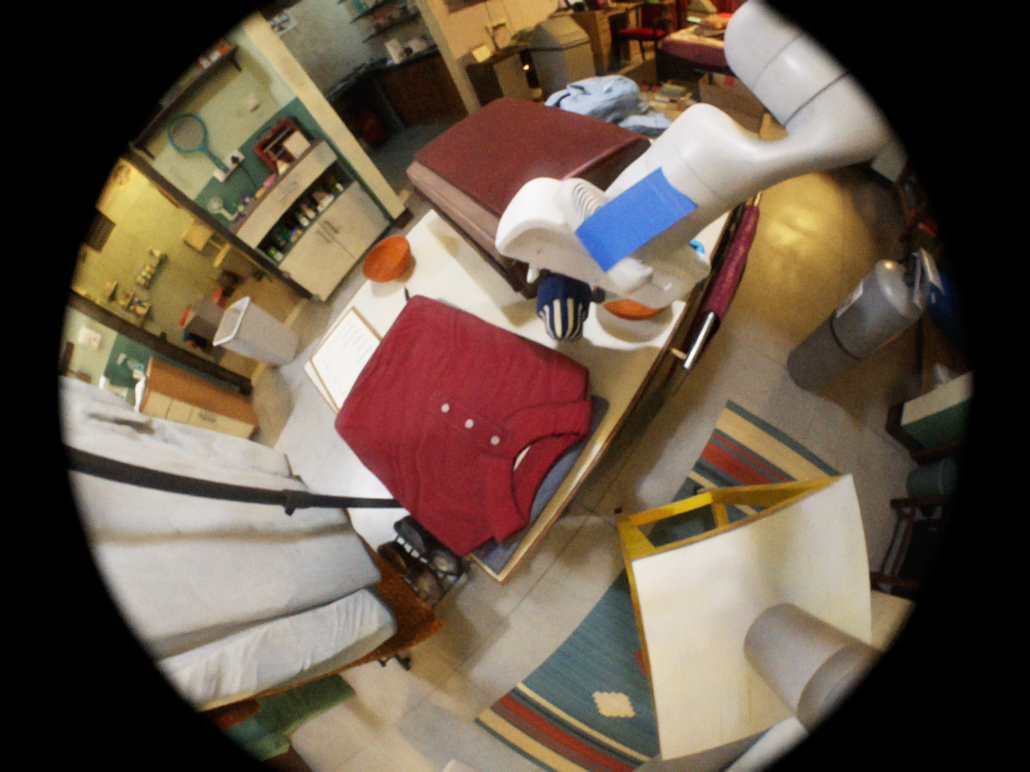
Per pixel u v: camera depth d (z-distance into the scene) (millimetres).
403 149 2556
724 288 493
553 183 216
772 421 924
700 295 1170
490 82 1778
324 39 1679
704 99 786
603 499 1028
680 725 203
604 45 1920
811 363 804
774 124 1415
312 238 1518
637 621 623
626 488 1018
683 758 526
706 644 242
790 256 1090
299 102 935
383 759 759
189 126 689
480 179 383
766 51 58
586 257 256
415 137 2610
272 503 349
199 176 918
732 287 500
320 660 238
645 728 642
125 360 903
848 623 176
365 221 1744
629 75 2123
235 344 1459
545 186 214
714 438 977
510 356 362
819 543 237
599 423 367
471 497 339
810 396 895
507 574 365
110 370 861
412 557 968
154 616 113
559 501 380
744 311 1089
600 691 759
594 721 708
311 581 345
